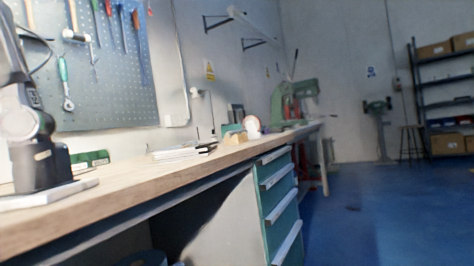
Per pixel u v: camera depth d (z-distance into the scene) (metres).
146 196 0.452
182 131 1.755
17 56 0.400
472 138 3.378
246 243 1.040
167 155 0.737
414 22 3.889
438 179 2.766
